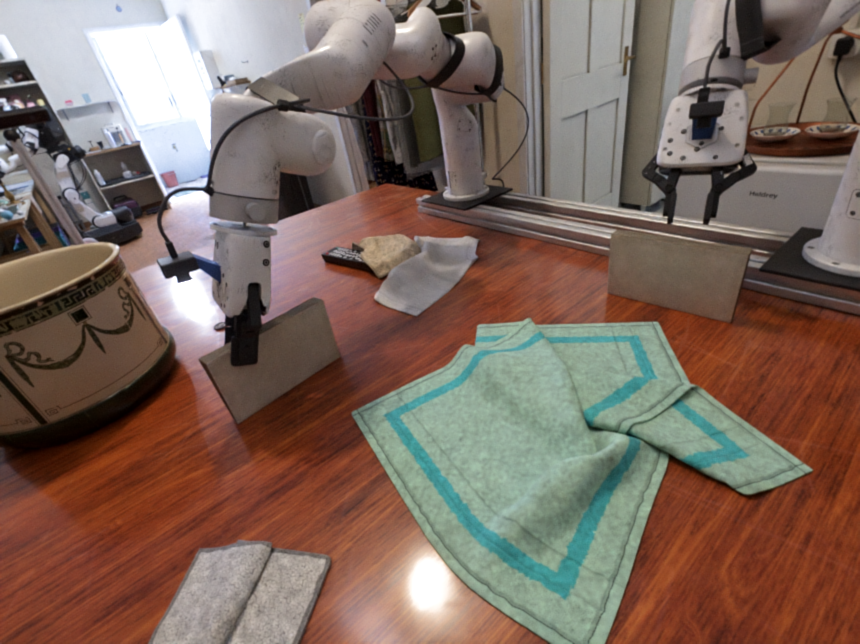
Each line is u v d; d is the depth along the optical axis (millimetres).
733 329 573
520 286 766
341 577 374
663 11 2414
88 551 438
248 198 464
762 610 306
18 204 3295
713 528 359
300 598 361
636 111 2759
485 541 372
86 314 558
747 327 572
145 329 646
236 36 4282
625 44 2470
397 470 460
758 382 487
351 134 3591
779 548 338
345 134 3569
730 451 413
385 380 599
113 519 468
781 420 439
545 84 2127
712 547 347
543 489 383
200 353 745
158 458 538
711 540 352
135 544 437
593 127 2501
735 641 294
